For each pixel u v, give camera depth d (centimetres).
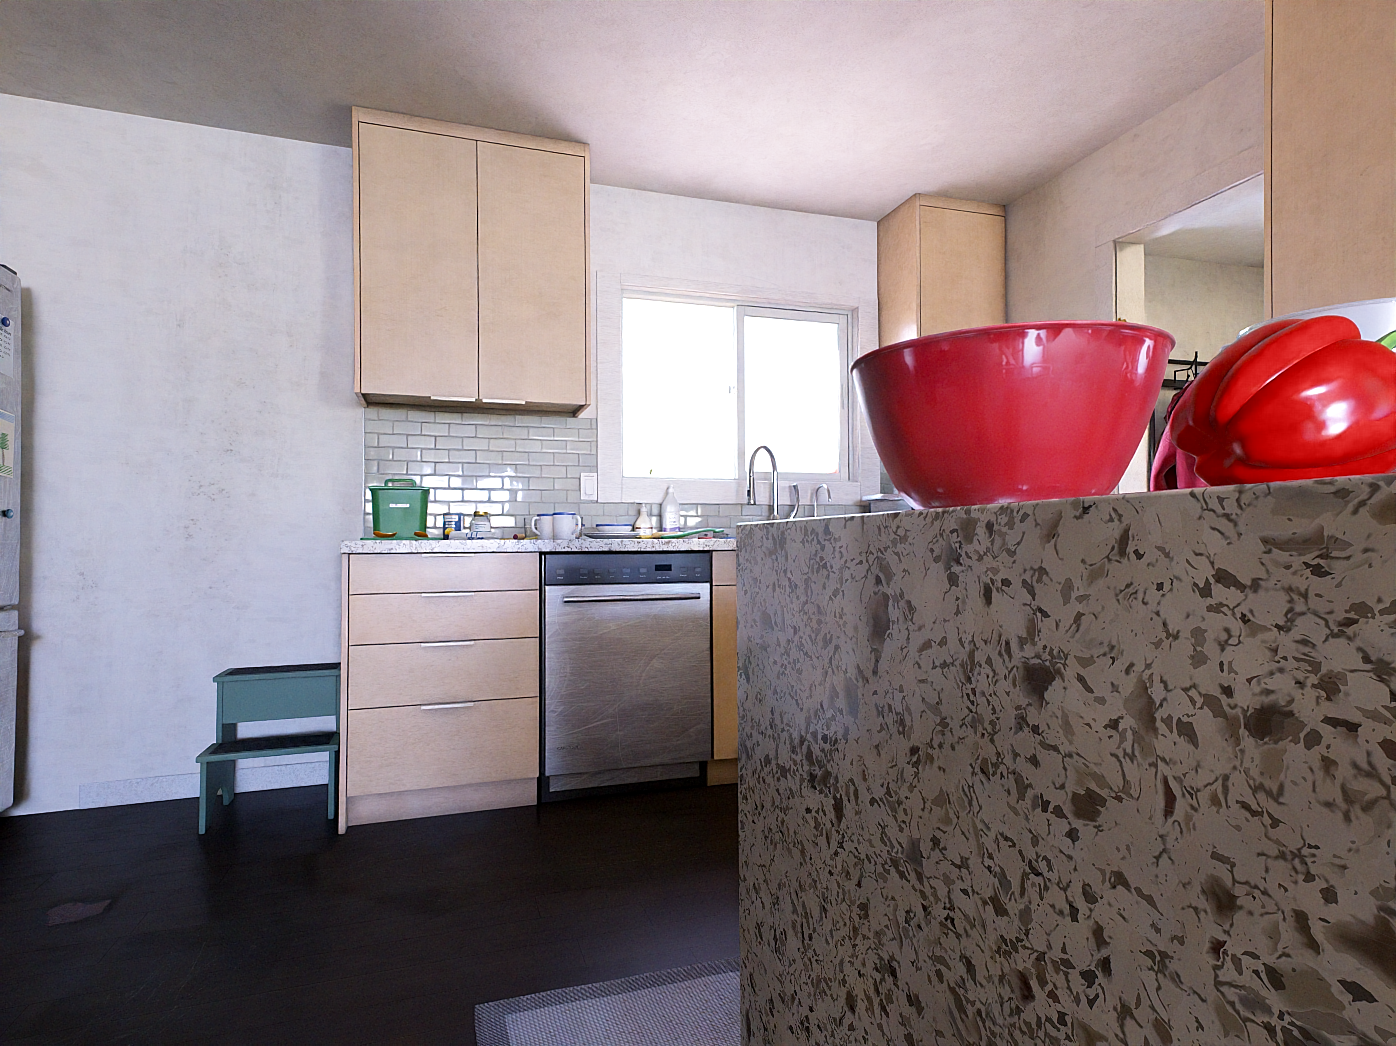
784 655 74.0
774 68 263.7
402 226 289.4
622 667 281.4
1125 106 290.5
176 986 168.1
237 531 300.1
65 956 182.0
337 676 285.0
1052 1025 42.1
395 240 288.5
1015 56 259.7
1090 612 39.4
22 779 279.1
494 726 267.7
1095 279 319.6
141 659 290.1
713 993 160.5
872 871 59.1
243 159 304.2
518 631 270.8
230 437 300.2
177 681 293.2
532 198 303.9
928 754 52.3
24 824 269.2
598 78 268.6
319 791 296.9
